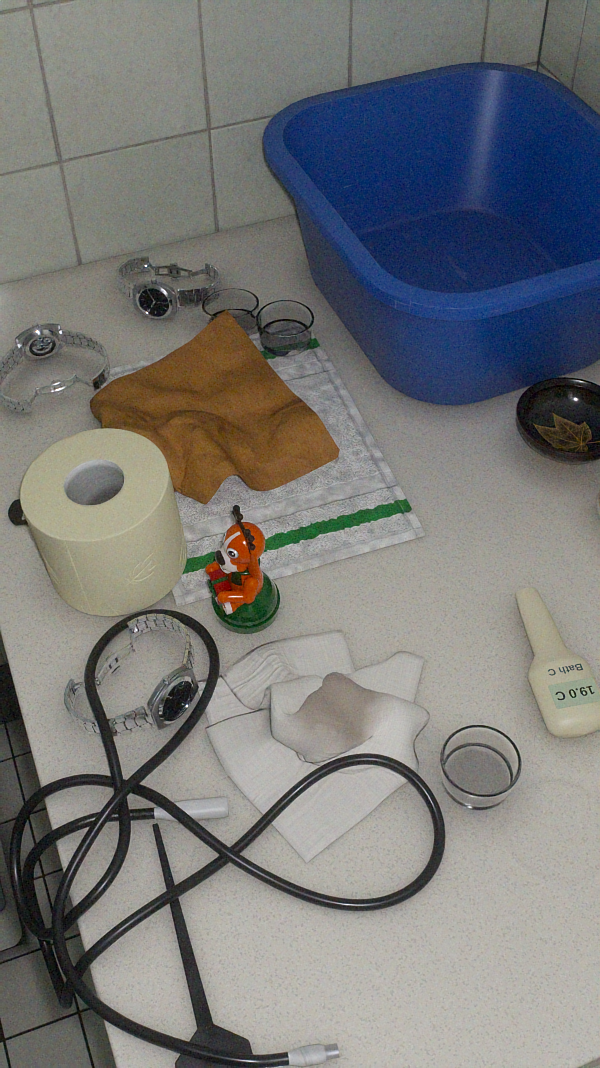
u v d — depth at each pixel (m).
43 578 0.872
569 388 0.960
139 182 1.096
